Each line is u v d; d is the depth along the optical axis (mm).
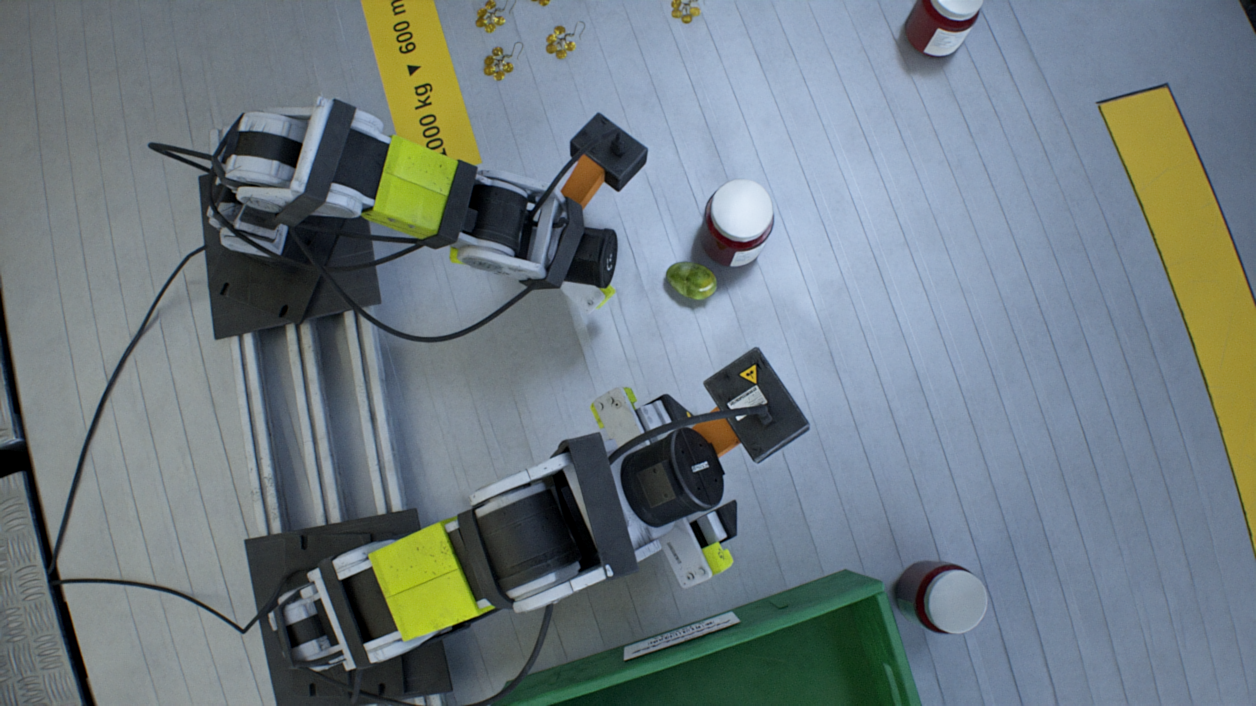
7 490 1063
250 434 1044
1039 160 1129
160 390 1083
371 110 1136
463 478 1068
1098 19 1162
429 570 619
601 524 577
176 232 1113
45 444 1072
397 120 1132
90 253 1109
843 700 1012
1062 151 1131
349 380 1084
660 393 1084
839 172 1125
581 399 1083
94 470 1067
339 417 1079
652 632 1044
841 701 1012
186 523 1059
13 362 1093
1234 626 1038
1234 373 1089
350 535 1013
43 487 1064
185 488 1065
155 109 1138
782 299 1101
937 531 1059
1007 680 1033
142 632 1039
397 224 779
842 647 1021
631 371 1087
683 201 1118
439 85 1139
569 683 886
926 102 1138
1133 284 1104
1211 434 1077
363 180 741
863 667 1018
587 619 1044
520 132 1130
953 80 1143
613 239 903
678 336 1094
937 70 1146
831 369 1089
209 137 1100
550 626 1043
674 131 1130
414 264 1106
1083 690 1030
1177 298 1104
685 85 1141
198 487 1065
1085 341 1094
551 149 1128
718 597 1050
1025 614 1045
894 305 1099
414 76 1141
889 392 1084
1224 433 1077
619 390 744
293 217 768
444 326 1095
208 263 1068
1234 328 1098
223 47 1151
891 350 1092
